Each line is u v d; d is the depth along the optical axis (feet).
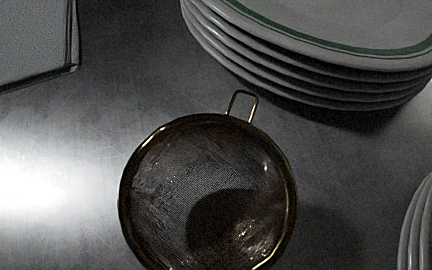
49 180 0.687
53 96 0.810
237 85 0.837
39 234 0.620
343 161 0.729
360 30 0.715
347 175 0.710
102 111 0.787
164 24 0.957
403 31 0.718
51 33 0.907
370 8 0.777
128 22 0.962
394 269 0.592
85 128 0.761
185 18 0.874
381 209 0.666
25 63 0.841
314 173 0.712
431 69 0.668
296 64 0.655
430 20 0.744
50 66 0.834
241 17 0.667
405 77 0.647
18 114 0.779
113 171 0.705
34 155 0.718
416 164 0.725
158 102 0.804
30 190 0.671
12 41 0.903
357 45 0.658
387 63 0.614
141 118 0.779
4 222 0.626
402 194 0.684
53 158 0.716
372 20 0.749
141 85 0.831
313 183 0.700
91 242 0.620
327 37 0.669
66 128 0.760
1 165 0.700
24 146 0.730
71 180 0.690
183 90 0.825
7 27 0.943
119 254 0.610
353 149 0.746
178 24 0.957
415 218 0.554
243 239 0.635
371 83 0.676
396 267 0.594
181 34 0.933
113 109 0.791
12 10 0.993
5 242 0.602
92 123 0.769
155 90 0.823
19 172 0.693
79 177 0.694
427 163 0.727
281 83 0.716
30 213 0.643
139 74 0.851
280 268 0.603
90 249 0.612
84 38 0.926
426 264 0.463
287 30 0.660
